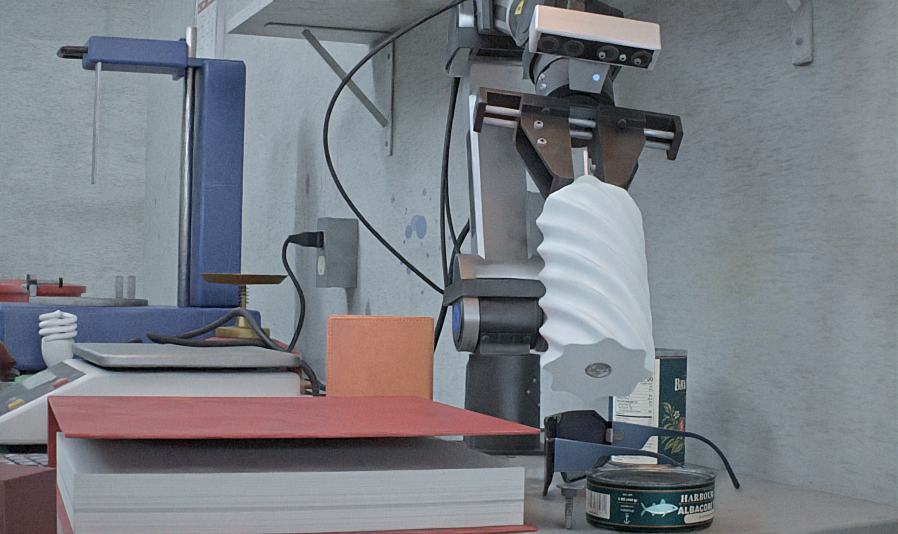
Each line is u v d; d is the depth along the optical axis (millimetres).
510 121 984
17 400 1183
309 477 821
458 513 850
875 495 988
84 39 3735
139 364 1189
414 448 955
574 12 959
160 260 3557
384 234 1984
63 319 1884
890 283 982
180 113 3366
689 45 1245
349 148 2139
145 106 3801
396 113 1950
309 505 821
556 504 968
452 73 1349
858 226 1019
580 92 986
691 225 1238
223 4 2950
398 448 953
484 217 1300
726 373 1180
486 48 1302
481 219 1299
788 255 1101
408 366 1135
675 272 1262
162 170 3563
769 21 1129
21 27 3666
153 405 958
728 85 1186
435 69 1817
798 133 1091
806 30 1073
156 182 3638
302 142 2376
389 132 1960
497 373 1256
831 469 1039
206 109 2267
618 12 1088
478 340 1263
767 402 1122
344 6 1778
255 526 810
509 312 1261
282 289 2471
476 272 1279
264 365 1233
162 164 3566
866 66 1011
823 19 1060
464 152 1722
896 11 978
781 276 1110
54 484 770
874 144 1002
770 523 884
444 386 1765
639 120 973
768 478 1116
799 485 1077
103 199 3755
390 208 1963
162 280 3526
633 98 1339
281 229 2486
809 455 1066
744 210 1161
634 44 951
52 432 1008
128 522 786
